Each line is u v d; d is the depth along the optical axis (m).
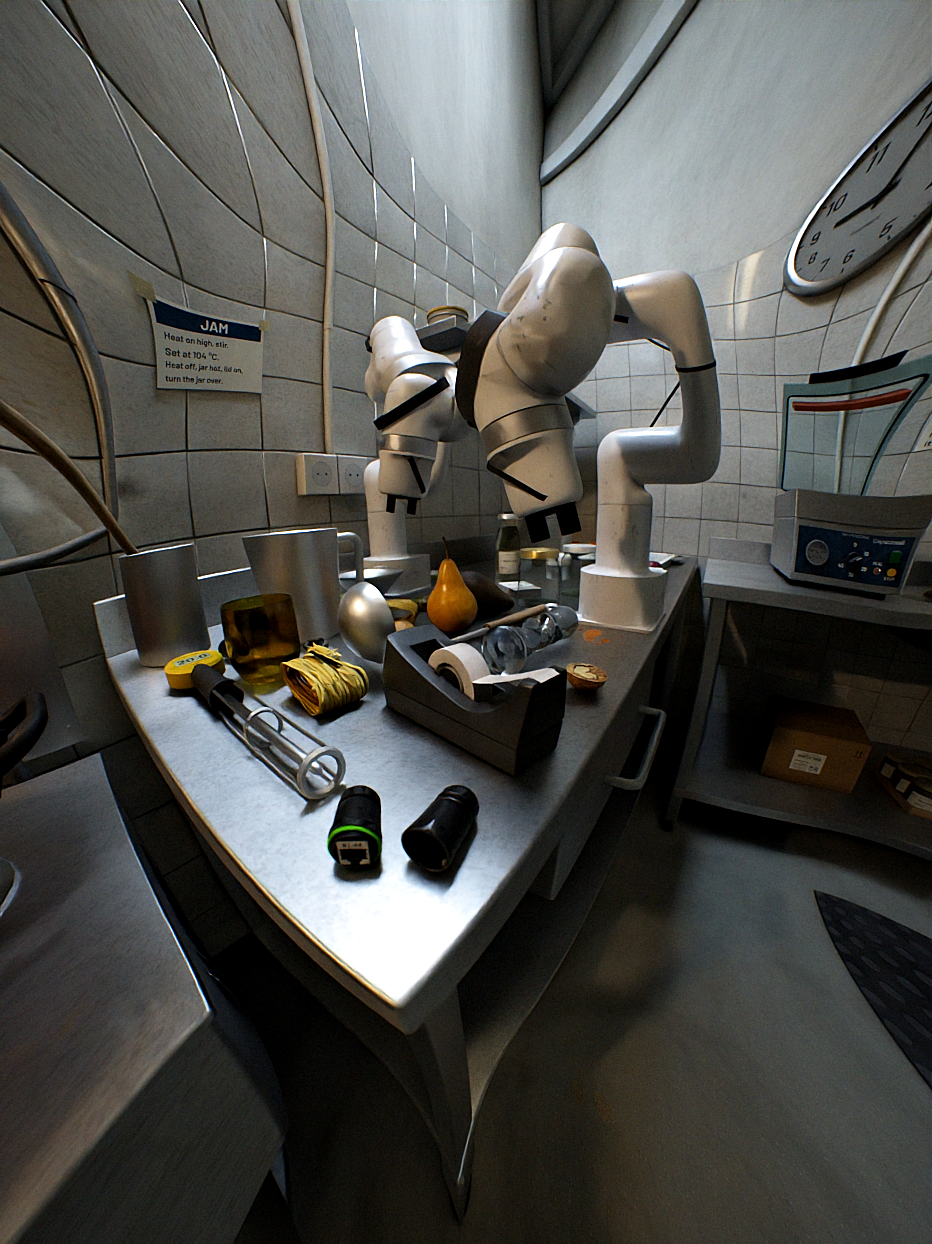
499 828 0.195
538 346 0.219
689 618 1.557
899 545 0.670
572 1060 0.537
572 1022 0.613
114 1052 0.165
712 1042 0.544
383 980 0.114
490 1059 0.441
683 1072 0.513
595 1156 0.451
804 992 0.603
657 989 0.655
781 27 0.910
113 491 0.428
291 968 0.590
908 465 0.914
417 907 0.149
